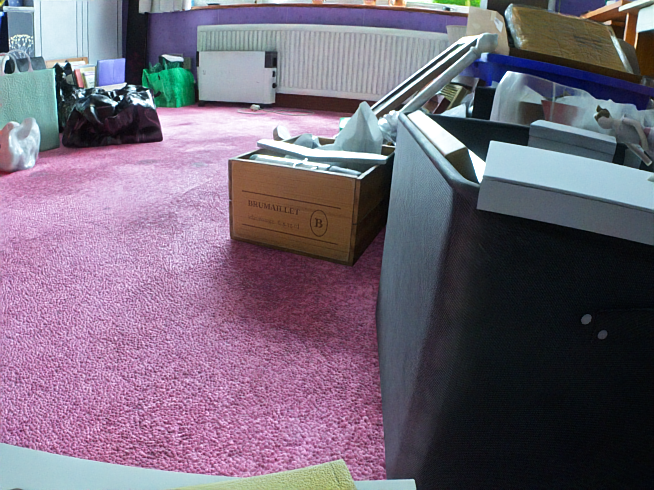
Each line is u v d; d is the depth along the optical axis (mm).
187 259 783
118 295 655
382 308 553
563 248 230
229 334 588
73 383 469
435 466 310
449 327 265
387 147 996
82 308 614
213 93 2894
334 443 427
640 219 174
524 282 240
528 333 254
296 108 2978
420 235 334
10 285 653
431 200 302
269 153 934
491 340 258
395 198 506
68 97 1917
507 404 279
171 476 245
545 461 304
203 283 707
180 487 226
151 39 3075
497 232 230
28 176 1257
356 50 2623
